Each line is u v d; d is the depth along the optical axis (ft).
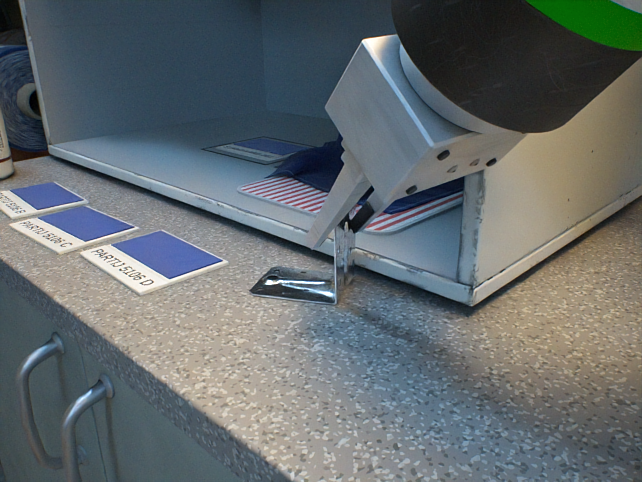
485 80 0.726
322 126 3.030
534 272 1.493
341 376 1.083
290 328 1.251
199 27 3.120
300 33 3.209
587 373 1.078
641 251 1.608
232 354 1.160
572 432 0.929
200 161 2.359
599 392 1.024
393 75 0.860
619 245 1.651
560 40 0.656
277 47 3.368
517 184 1.270
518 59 0.689
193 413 1.028
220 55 3.258
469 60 0.718
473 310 1.311
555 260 1.561
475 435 0.927
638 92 1.691
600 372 1.080
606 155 1.631
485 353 1.146
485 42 0.692
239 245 1.704
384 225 1.587
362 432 0.938
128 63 2.889
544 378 1.066
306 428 0.950
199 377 1.088
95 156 2.478
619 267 1.512
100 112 2.850
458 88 0.752
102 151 2.567
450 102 0.830
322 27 3.084
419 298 1.370
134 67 2.916
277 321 1.280
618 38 0.643
